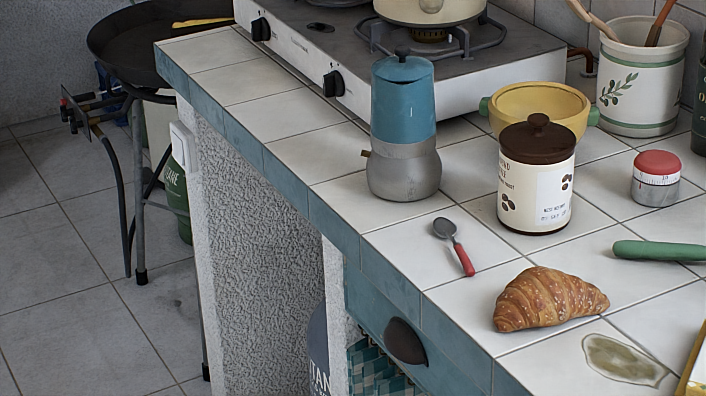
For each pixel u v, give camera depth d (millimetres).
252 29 2041
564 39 2078
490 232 1541
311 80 1985
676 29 1759
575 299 1349
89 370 2800
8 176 3669
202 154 2208
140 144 2875
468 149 1747
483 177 1671
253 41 2146
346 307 1744
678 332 1338
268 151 1771
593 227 1543
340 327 1785
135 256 3236
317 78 1916
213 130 2197
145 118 3504
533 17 2145
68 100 2610
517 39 1872
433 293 1424
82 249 3277
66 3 3905
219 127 1947
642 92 1714
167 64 2115
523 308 1333
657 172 1553
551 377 1276
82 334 2928
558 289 1339
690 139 1750
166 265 3190
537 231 1521
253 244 2357
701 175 1654
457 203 1612
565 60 1862
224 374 2468
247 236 2342
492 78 1804
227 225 2306
